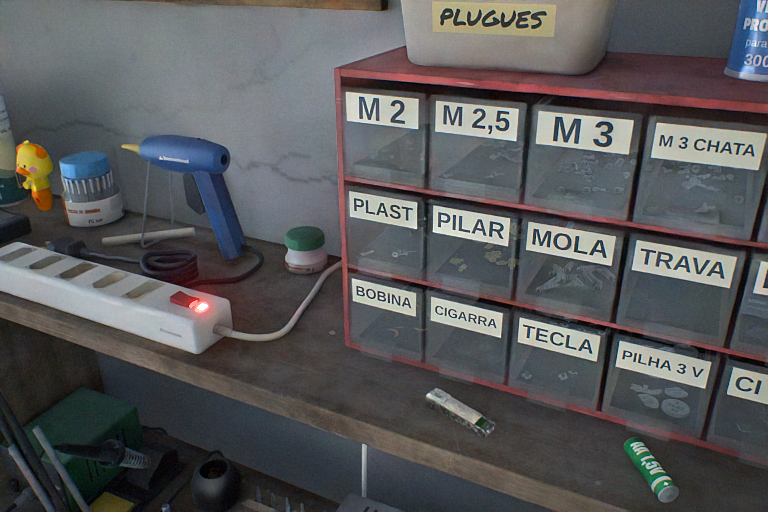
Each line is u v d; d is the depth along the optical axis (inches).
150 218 35.27
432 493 37.46
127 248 31.86
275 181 33.87
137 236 31.93
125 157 38.30
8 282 27.31
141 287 25.45
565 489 17.72
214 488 36.61
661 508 17.08
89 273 26.37
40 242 32.60
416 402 21.08
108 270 26.59
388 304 22.11
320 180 32.54
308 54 30.10
